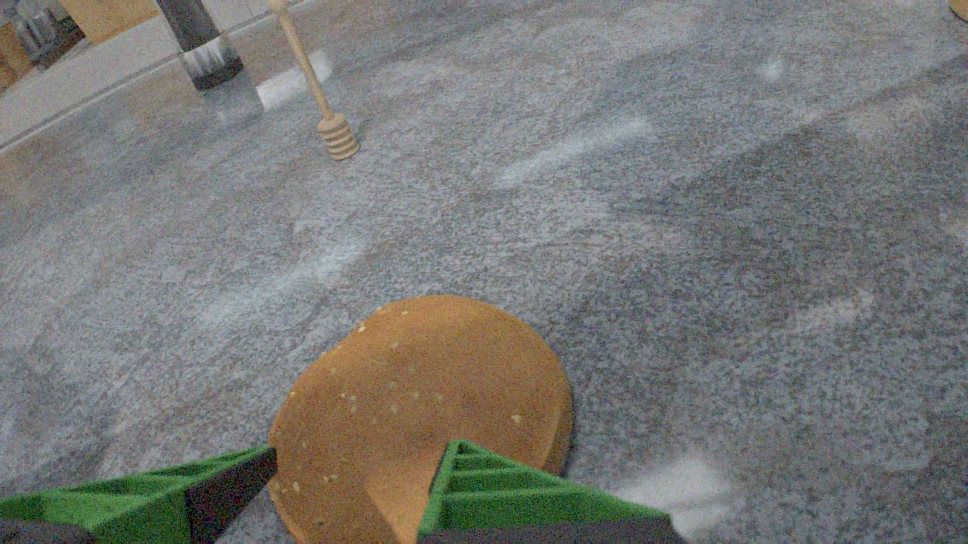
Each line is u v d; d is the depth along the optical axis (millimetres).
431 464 152
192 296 295
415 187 313
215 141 479
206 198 389
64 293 348
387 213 301
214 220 358
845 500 133
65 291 350
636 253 225
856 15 332
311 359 231
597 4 468
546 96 355
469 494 81
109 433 230
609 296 211
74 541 62
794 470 143
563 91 354
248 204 360
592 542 58
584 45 404
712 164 254
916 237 188
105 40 1065
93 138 650
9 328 336
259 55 684
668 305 200
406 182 321
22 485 220
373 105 428
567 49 406
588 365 190
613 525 63
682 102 304
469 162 318
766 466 146
